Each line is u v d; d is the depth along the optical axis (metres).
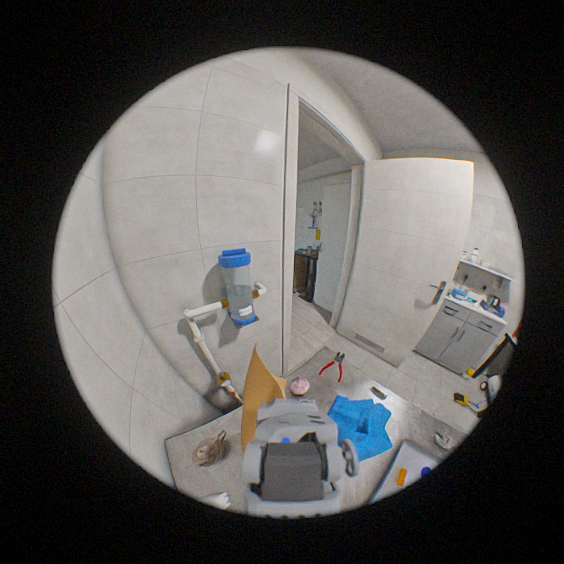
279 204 0.508
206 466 0.093
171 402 0.249
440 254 0.624
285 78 0.214
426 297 0.769
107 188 0.119
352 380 0.327
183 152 0.219
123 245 0.206
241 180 0.373
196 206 0.319
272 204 0.488
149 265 0.278
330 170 1.678
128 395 0.112
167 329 0.364
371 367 1.108
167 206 0.262
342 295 1.501
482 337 0.475
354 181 1.013
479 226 0.518
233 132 0.271
